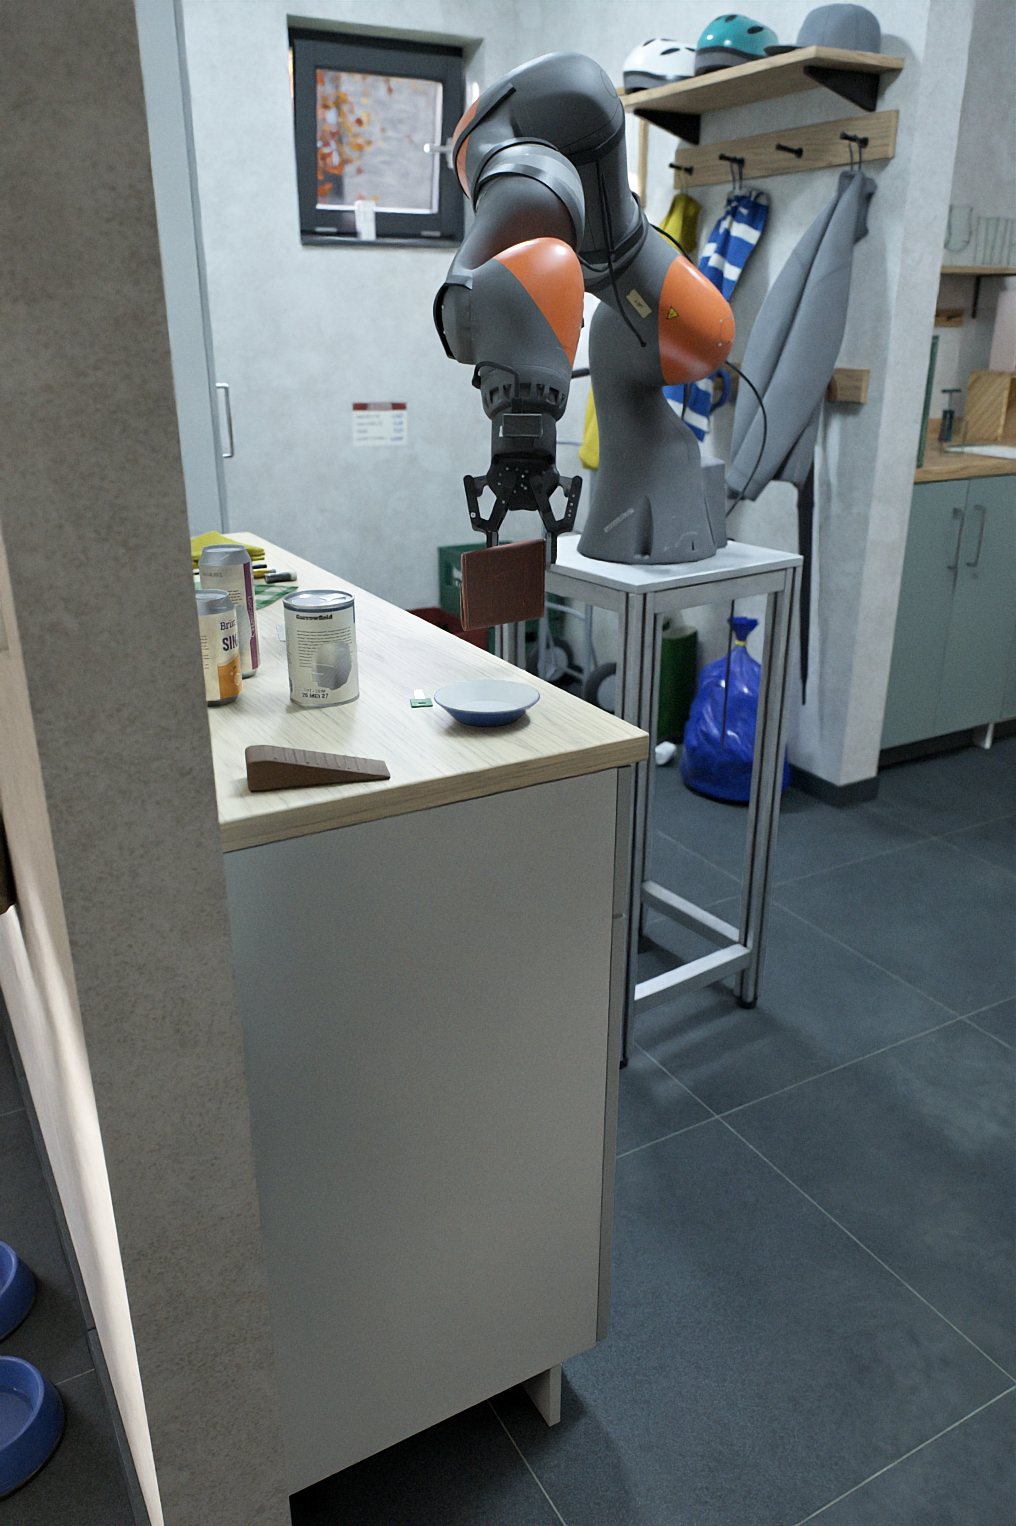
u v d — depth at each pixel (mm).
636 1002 2067
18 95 666
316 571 1856
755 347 2818
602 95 1470
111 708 808
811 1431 1420
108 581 779
